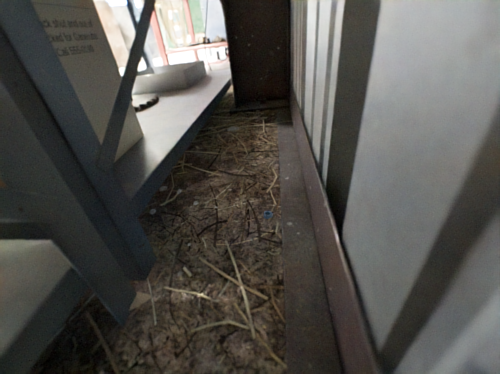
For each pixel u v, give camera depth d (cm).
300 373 19.4
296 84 61.0
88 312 26.8
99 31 34.8
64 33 28.6
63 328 25.7
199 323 24.3
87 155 21.1
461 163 6.7
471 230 6.9
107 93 35.8
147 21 31.5
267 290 26.4
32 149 16.4
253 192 42.5
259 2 73.1
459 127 6.8
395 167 10.5
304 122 44.7
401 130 9.9
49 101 17.7
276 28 76.3
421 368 9.9
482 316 6.7
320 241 27.6
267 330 22.9
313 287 25.5
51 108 17.9
